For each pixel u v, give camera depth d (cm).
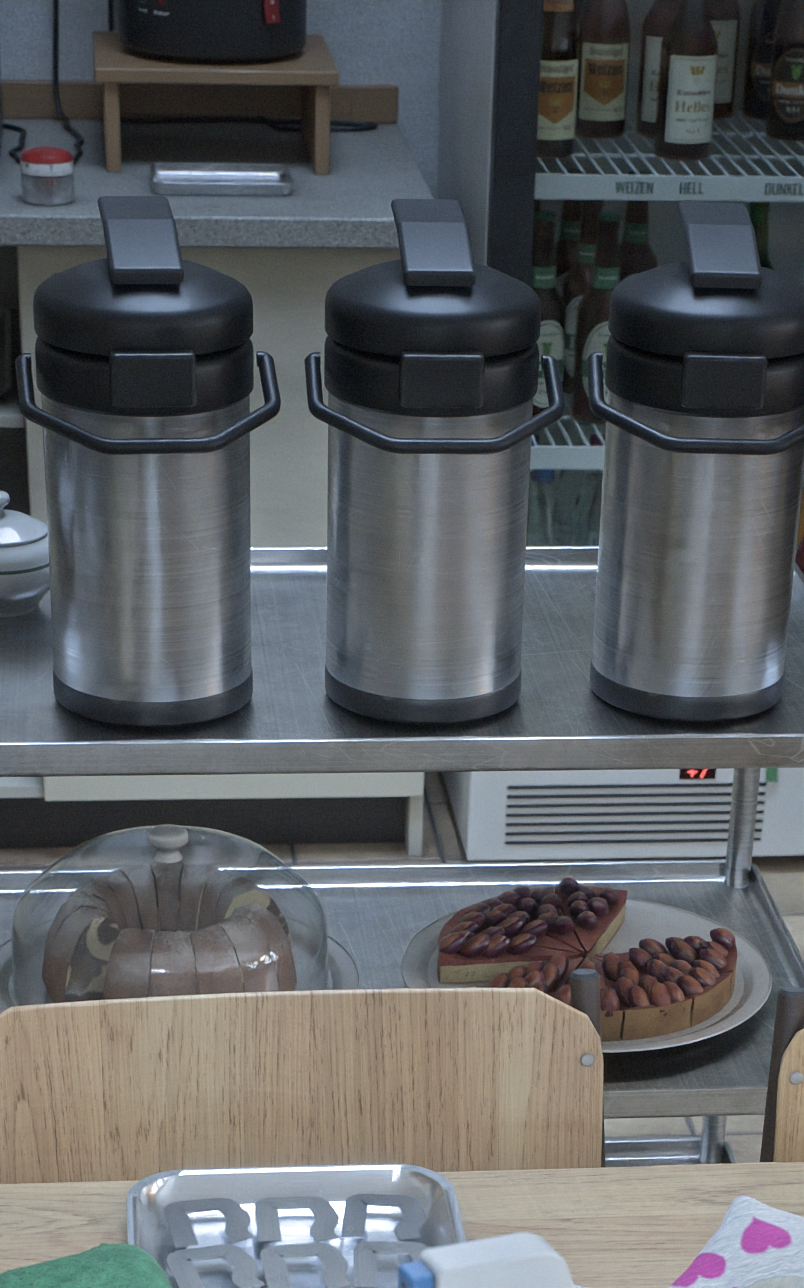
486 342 213.2
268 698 233.2
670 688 229.9
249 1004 195.3
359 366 215.0
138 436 213.8
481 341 212.9
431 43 403.1
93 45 379.6
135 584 220.1
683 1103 242.7
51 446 218.1
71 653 225.7
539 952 260.2
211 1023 195.3
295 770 222.4
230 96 391.2
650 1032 251.3
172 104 390.9
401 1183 185.7
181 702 225.8
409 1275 132.7
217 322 211.4
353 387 216.2
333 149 390.2
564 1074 198.7
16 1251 179.1
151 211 216.2
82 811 405.9
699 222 219.7
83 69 400.0
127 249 211.3
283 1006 195.7
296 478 376.2
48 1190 185.5
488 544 222.4
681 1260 180.8
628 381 219.3
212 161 381.0
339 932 269.6
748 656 229.5
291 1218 183.4
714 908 276.9
